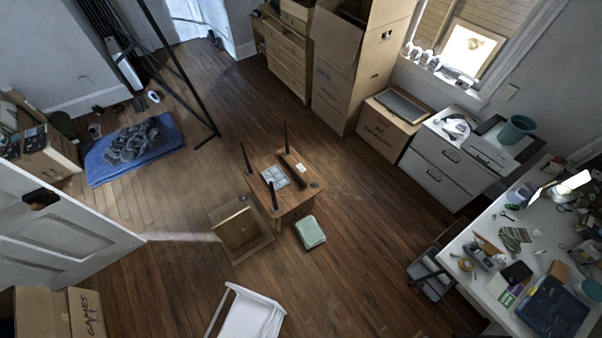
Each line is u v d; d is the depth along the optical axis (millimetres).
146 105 2970
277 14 2582
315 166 2456
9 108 2348
